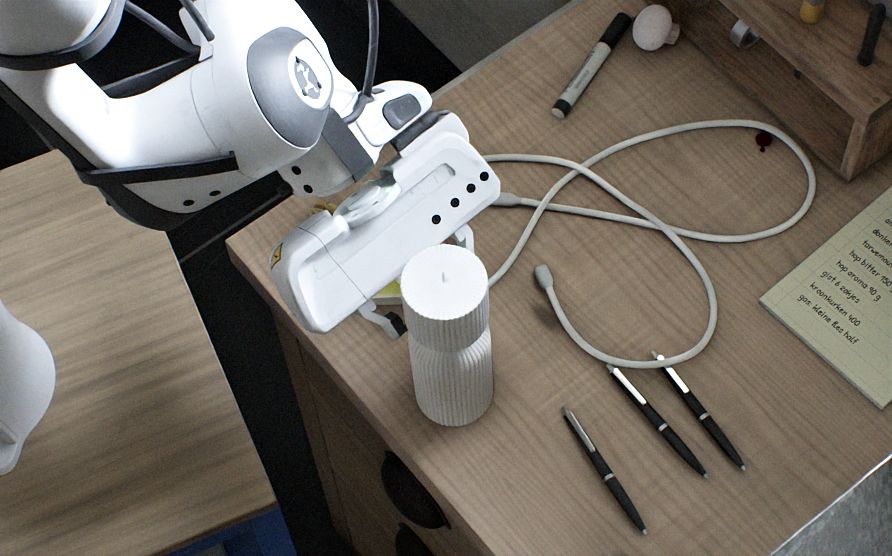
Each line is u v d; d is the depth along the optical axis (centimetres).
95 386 152.3
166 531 145.1
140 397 151.5
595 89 167.5
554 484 146.9
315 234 132.9
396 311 156.0
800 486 145.9
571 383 151.6
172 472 147.8
